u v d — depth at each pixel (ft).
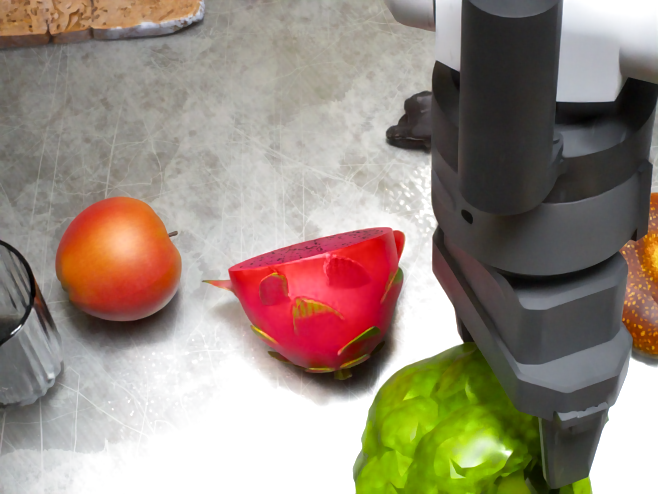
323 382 3.052
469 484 2.498
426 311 3.101
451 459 2.499
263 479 2.981
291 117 3.280
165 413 3.039
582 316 2.313
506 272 2.297
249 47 3.349
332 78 3.312
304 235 3.174
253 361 3.073
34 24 3.343
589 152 2.074
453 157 2.161
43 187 3.239
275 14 3.379
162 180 3.234
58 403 3.055
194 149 3.259
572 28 1.951
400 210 3.188
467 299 2.461
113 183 3.236
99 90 3.323
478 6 1.831
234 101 3.300
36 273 3.164
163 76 3.330
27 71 3.348
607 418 2.701
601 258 2.235
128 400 3.052
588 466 2.531
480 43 1.863
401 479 2.591
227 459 2.999
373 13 3.371
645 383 3.026
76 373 3.078
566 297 2.276
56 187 3.237
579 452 2.492
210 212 3.202
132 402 3.050
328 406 3.033
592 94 2.011
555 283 2.287
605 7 1.920
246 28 3.368
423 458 2.540
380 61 3.324
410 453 2.607
